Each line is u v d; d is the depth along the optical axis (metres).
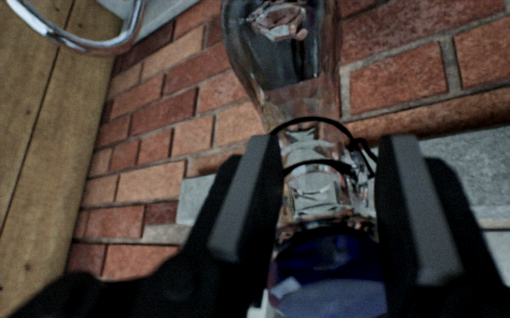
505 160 0.228
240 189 0.060
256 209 0.056
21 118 0.642
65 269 0.674
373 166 0.288
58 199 0.678
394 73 0.335
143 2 0.507
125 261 0.542
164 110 0.609
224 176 0.070
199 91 0.566
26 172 0.636
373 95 0.342
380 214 0.069
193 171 0.499
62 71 0.725
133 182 0.602
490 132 0.239
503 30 0.282
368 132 0.332
